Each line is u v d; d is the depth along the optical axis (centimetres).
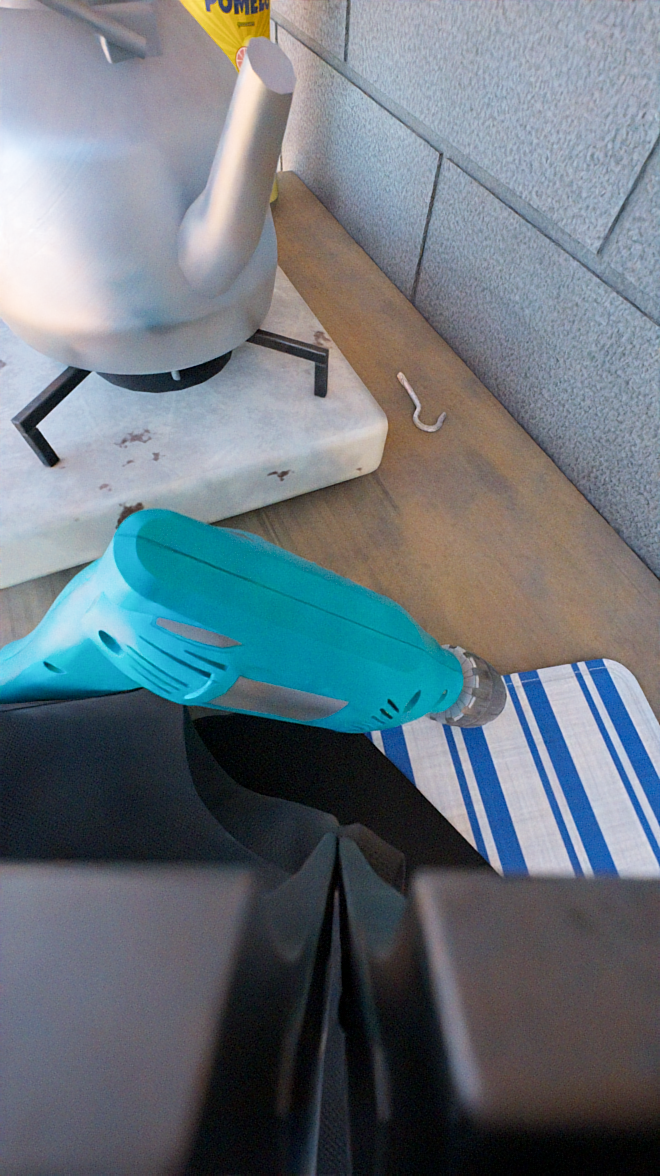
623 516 33.6
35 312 20.1
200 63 17.4
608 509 34.6
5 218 17.3
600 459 33.7
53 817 21.7
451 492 34.8
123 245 18.2
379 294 47.7
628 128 24.6
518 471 36.5
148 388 27.7
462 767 24.6
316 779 23.6
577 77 26.0
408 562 31.3
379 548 31.7
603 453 33.2
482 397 40.8
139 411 26.8
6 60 14.8
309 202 56.8
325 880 8.4
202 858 20.9
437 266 42.3
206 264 18.7
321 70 47.7
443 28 32.7
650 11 22.1
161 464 24.9
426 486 34.9
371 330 44.4
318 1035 7.1
